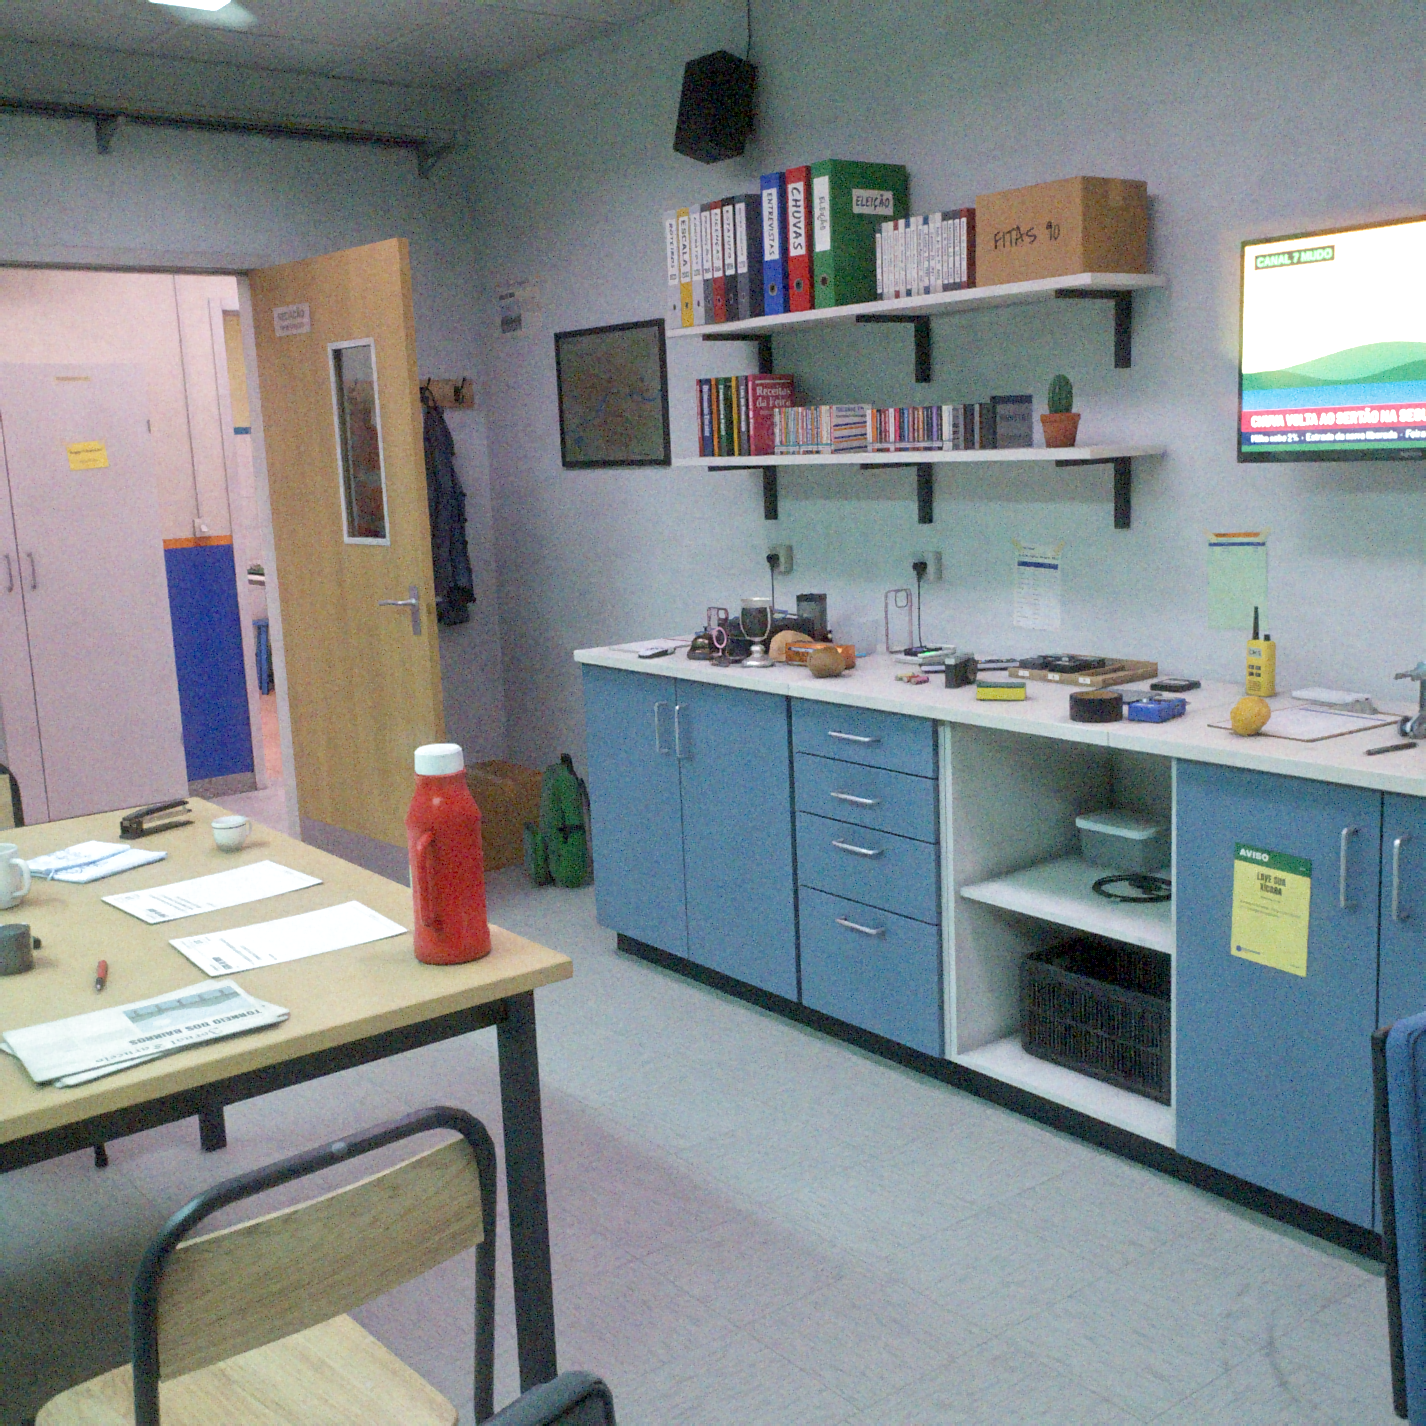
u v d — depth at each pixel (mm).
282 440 5269
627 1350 2619
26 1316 2817
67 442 6244
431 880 2220
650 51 4798
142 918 2520
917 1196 3093
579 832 5268
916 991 3544
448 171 5685
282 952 2329
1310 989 2746
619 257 5069
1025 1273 2801
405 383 4649
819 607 4316
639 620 5262
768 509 4596
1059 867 3563
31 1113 1811
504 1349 2639
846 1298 2745
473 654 5955
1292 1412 2394
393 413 4723
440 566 5640
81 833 3130
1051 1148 3272
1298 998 2768
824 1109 3501
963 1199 3074
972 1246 2899
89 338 6427
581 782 5301
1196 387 3451
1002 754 3482
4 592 6162
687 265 4344
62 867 2820
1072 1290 2742
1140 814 3604
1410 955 2591
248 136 5237
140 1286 1392
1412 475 3098
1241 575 3425
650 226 4918
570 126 5184
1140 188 3419
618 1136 3412
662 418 4978
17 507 6158
